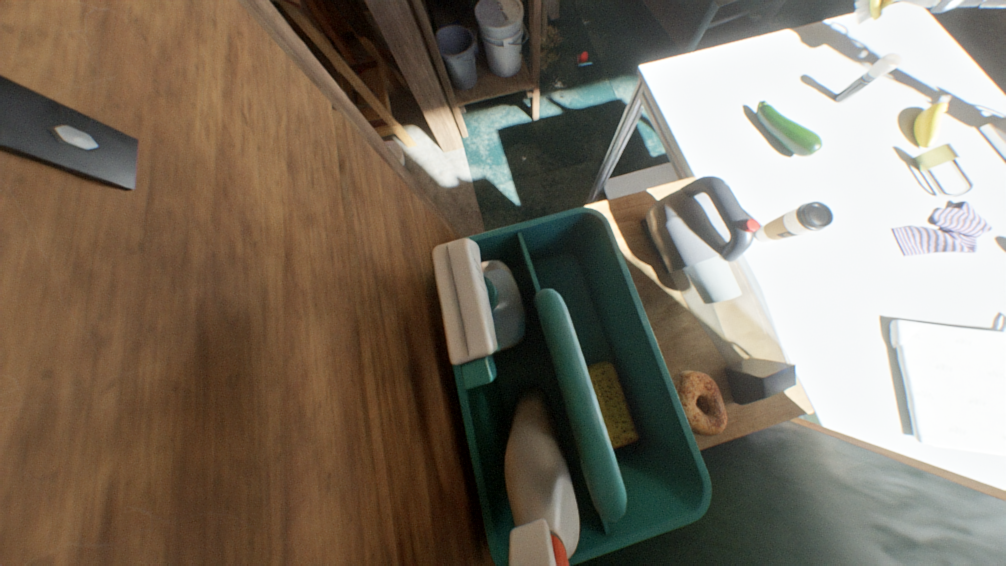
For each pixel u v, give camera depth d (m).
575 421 0.137
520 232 0.309
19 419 0.057
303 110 0.183
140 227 0.085
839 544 0.220
